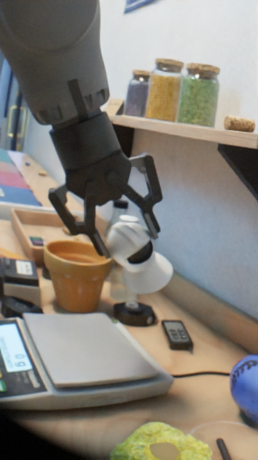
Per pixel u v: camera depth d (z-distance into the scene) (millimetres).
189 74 736
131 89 927
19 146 2927
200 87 723
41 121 370
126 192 413
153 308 695
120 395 334
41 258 751
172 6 1095
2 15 312
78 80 370
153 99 829
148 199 433
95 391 316
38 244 867
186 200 841
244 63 793
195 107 716
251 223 673
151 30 1167
